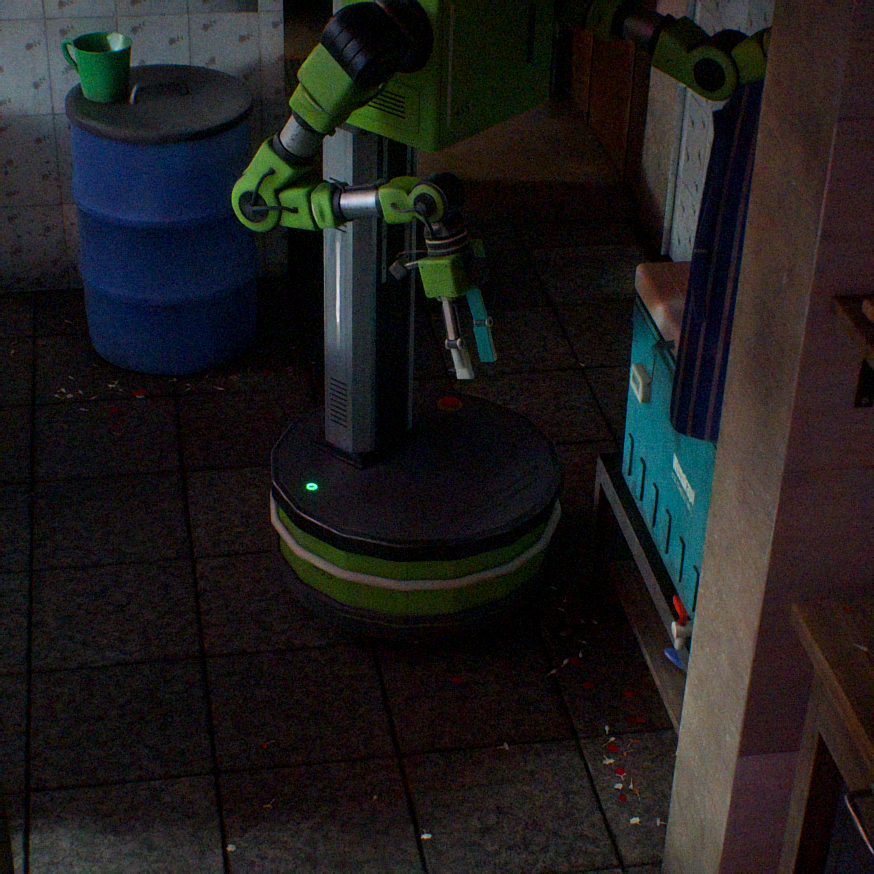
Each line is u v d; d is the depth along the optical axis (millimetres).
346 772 3008
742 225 2270
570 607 3393
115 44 3893
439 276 2723
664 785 3001
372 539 3121
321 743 3065
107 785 2969
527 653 3278
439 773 3011
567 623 3355
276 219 2850
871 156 1950
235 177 3887
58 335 4205
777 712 2374
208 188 3839
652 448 3015
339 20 2629
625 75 4888
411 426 3385
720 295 2325
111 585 3414
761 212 2162
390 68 2658
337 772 3007
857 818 2020
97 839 2866
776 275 2128
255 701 3150
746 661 2339
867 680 2095
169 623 3324
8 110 4121
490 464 3323
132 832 2881
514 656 3270
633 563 3396
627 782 3004
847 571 2263
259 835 2882
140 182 3793
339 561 3185
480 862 2845
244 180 2846
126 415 3916
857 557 2254
